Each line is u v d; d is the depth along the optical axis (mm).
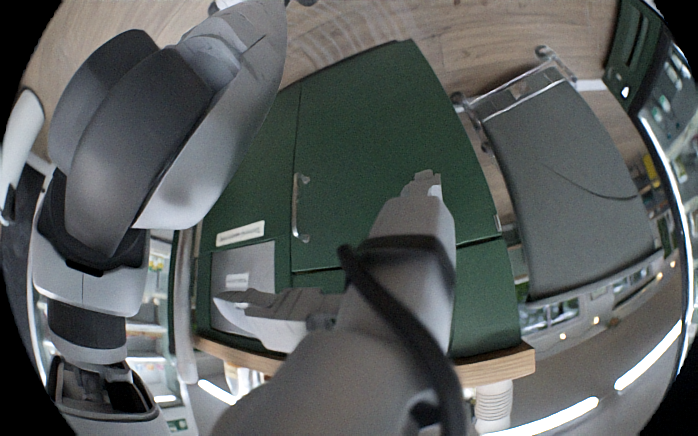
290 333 84
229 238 499
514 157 584
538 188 510
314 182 439
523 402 1325
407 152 376
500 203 2154
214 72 111
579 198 403
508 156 602
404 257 72
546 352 2142
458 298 266
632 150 1035
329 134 471
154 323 1173
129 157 52
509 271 248
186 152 75
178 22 356
